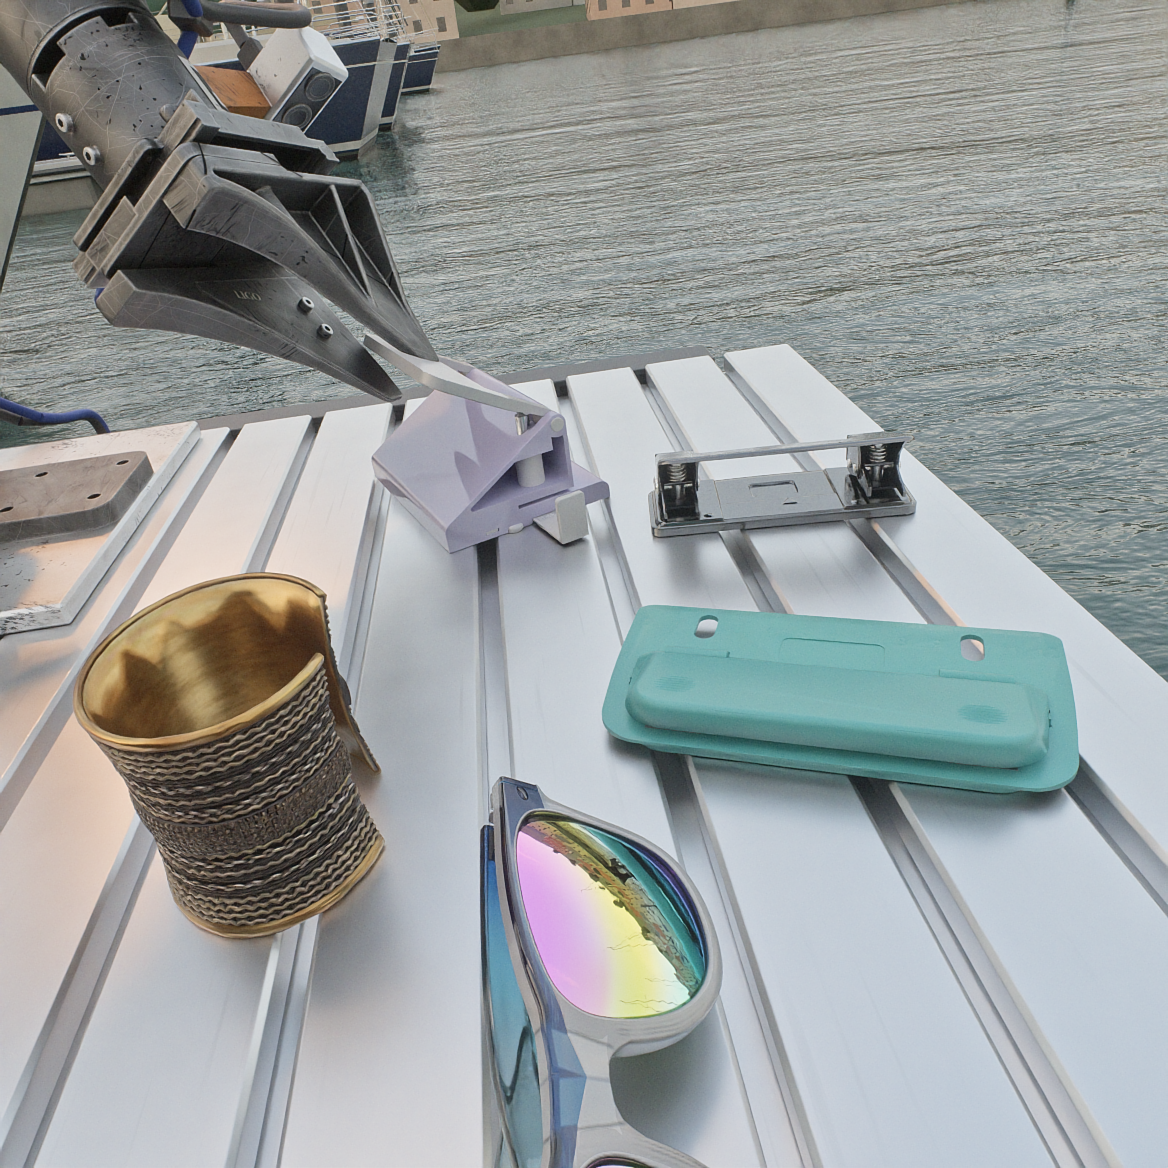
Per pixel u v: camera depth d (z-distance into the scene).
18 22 0.315
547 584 0.335
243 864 0.203
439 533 0.368
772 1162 0.168
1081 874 0.200
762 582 0.332
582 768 0.248
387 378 0.402
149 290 0.318
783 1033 0.177
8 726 0.297
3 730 0.295
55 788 0.267
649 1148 0.136
